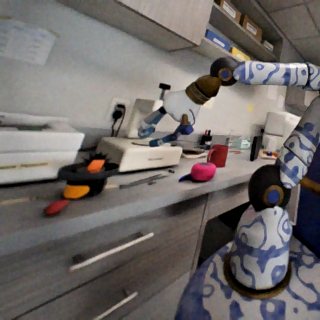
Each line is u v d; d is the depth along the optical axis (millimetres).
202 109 1257
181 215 529
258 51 1623
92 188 393
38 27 634
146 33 834
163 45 954
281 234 353
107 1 618
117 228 395
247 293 313
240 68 396
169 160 667
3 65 577
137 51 901
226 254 400
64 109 694
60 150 439
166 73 1031
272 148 1460
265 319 279
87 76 747
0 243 255
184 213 537
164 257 489
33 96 630
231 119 1519
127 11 663
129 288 419
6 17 578
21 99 609
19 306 286
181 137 1104
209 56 1249
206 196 608
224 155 811
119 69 840
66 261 330
